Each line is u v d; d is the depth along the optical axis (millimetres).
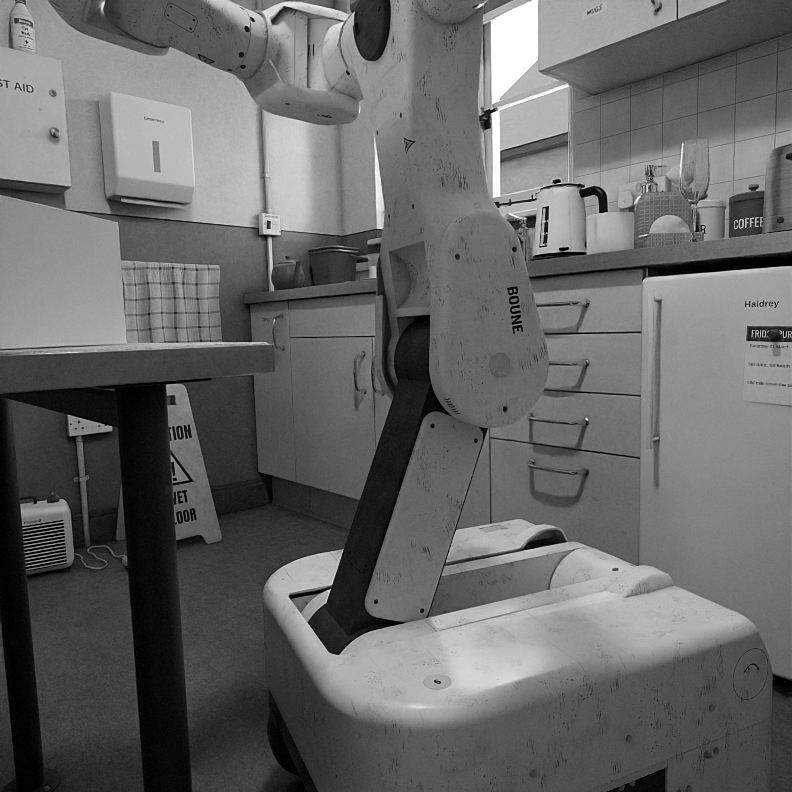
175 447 2313
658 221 1588
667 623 802
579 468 1619
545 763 682
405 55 754
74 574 2071
